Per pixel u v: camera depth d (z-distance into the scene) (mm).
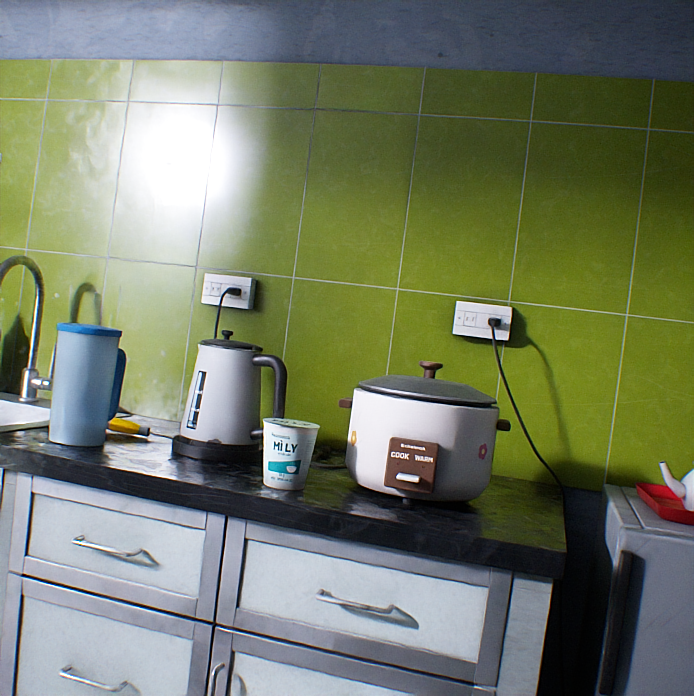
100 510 1315
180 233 1926
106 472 1281
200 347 1518
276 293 1858
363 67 1812
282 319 1852
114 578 1301
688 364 1616
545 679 1686
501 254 1722
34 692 1345
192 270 1916
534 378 1699
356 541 1191
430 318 1761
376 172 1799
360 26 1824
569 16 1699
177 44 1948
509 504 1395
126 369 1958
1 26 2092
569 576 1678
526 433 1608
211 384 1475
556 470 1683
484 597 1145
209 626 1252
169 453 1476
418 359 1766
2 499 1364
